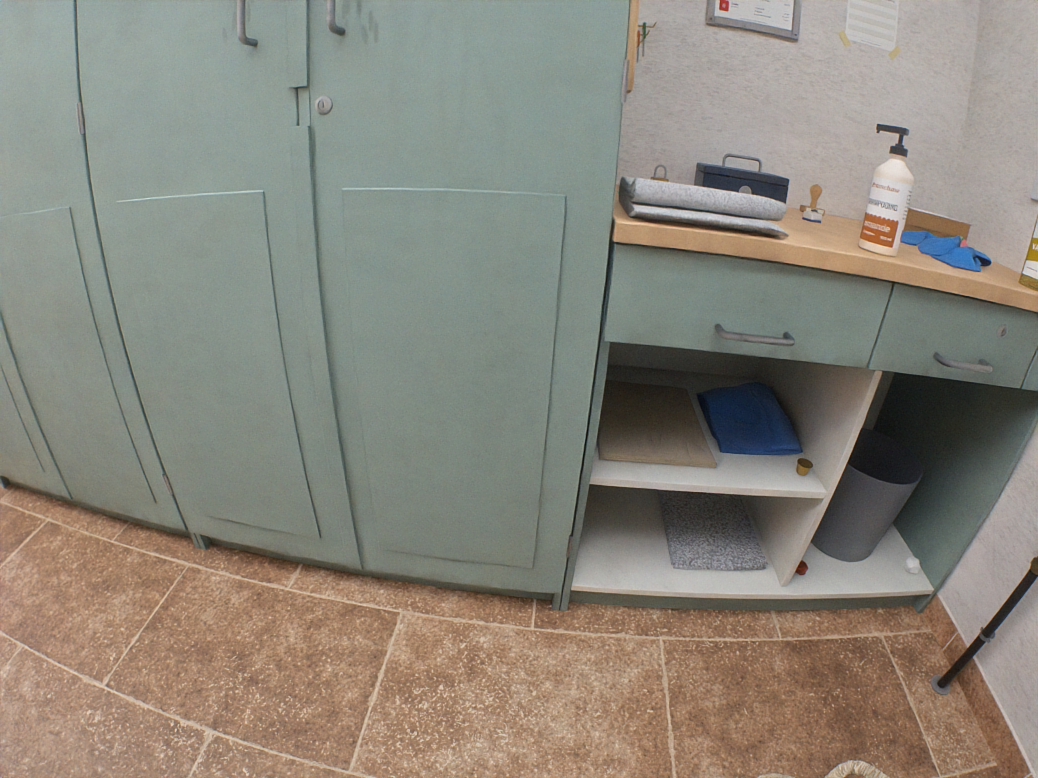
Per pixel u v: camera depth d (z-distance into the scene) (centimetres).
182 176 75.3
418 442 94.5
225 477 105.9
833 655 101.1
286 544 114.1
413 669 100.3
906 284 70.7
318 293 82.2
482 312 81.3
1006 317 69.4
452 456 95.1
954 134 103.1
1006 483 88.1
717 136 115.6
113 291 87.3
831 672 97.1
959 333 72.4
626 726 89.7
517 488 97.0
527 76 64.4
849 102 105.7
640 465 103.4
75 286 87.3
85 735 72.0
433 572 111.8
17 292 89.8
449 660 103.0
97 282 86.7
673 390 131.0
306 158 71.8
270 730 83.4
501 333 82.6
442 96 66.8
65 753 67.2
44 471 118.4
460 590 121.0
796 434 113.2
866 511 106.7
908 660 96.5
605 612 116.3
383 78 66.1
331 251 79.5
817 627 109.0
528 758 83.7
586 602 118.5
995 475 89.5
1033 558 70.0
